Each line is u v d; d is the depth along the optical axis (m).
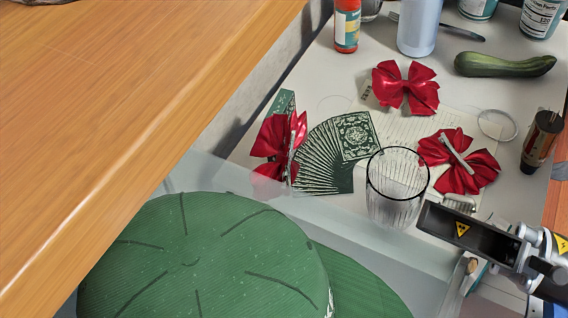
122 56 0.186
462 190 0.695
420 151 0.742
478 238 0.417
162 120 0.169
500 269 0.439
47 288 0.143
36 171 0.152
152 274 0.318
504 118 0.802
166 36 0.194
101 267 0.326
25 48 0.186
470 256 0.622
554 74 0.873
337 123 0.769
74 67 0.181
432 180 0.716
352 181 0.708
